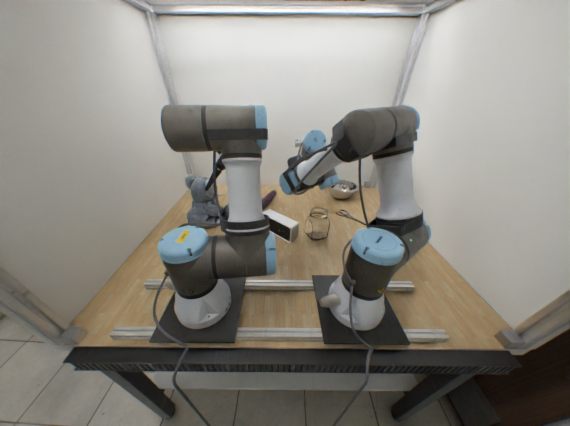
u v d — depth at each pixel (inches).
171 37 30.54
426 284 22.21
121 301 20.23
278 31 30.09
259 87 34.14
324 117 36.72
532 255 16.75
